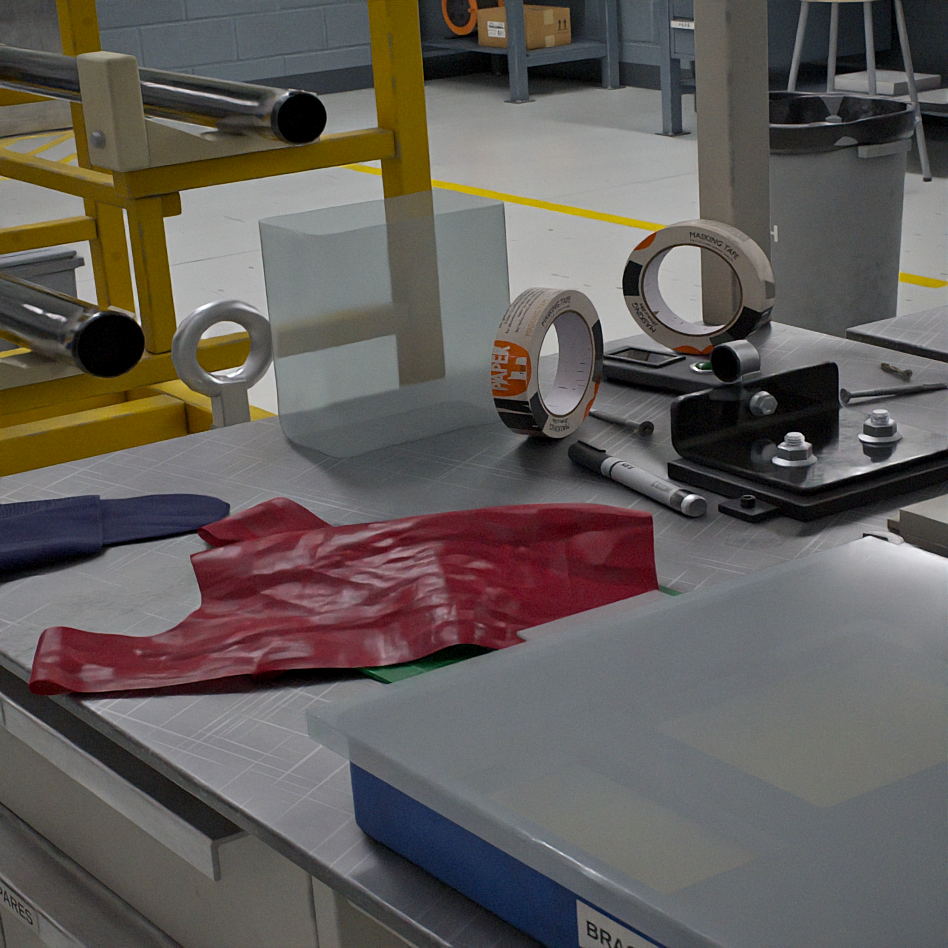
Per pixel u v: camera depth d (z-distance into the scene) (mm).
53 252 3608
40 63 2218
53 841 1278
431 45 8989
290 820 939
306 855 910
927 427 1440
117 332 1870
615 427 1474
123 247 2648
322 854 908
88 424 2514
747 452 1352
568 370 1485
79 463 1453
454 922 849
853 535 1248
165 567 1251
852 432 1382
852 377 1564
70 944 1199
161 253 1943
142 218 1922
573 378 1481
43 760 1254
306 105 1904
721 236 1598
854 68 7669
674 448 1368
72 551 1265
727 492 1321
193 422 2577
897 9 6348
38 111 8316
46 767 1253
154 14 8460
